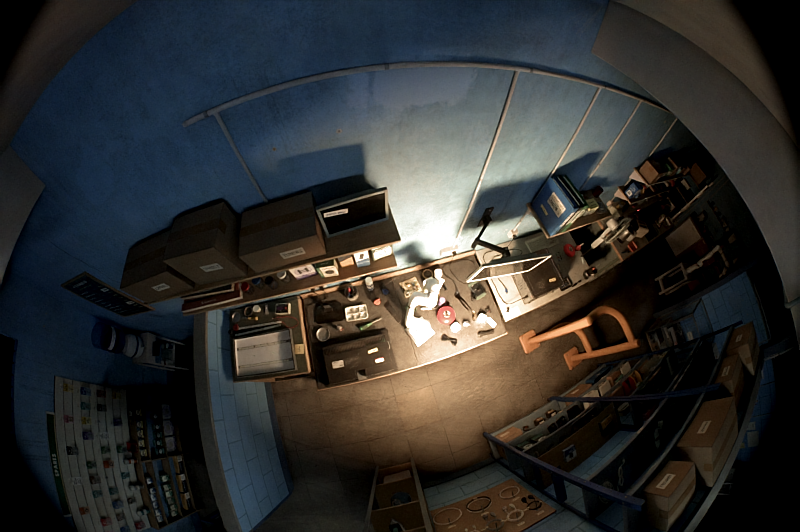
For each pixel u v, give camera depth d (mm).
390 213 1098
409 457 1862
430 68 659
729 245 1567
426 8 477
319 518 1460
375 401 2175
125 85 334
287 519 1411
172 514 869
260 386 2011
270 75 545
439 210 1411
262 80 549
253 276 949
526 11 482
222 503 814
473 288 1911
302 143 793
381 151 931
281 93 607
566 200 1243
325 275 1289
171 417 1732
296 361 1613
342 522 1450
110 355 1275
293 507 1506
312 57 542
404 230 1500
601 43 525
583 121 952
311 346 1724
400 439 1966
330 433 1993
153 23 254
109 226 675
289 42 481
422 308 1859
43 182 295
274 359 1606
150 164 588
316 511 1506
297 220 892
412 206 1308
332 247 1014
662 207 2238
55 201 390
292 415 2071
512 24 529
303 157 847
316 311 1861
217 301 1195
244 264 939
